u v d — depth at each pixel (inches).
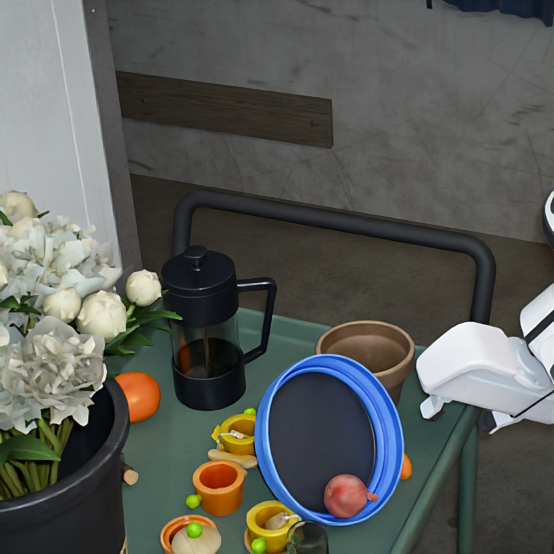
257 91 132.95
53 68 55.66
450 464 52.64
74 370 32.04
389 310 119.22
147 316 34.79
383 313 118.84
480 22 118.59
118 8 135.85
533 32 116.84
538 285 121.51
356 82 127.86
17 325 33.07
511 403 49.14
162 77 137.79
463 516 61.87
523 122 122.12
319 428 50.97
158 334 63.32
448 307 119.09
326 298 121.67
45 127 55.92
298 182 137.67
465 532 62.39
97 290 34.45
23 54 53.41
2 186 53.75
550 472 98.16
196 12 131.78
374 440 52.64
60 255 33.27
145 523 51.47
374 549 49.44
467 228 131.33
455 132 125.95
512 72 119.86
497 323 116.31
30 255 33.09
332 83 129.16
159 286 34.99
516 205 127.33
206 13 131.31
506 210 128.15
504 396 48.59
